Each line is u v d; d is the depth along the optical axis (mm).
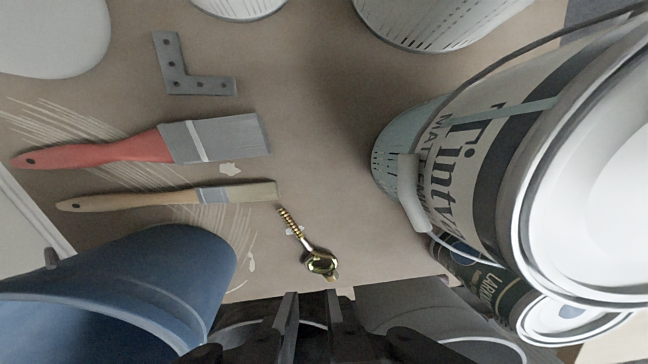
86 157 179
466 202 84
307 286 274
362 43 174
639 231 76
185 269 162
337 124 197
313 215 233
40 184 199
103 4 149
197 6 154
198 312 148
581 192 68
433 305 324
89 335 184
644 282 88
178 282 148
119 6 154
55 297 101
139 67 169
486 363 349
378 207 235
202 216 224
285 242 245
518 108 66
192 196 202
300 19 165
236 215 227
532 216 65
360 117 196
